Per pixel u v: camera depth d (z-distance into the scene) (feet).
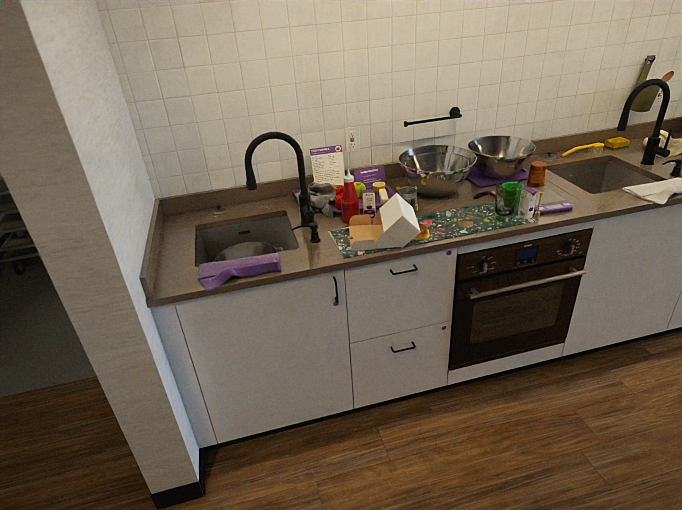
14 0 3.259
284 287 5.599
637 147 8.073
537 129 7.887
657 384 7.479
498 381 7.716
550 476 6.282
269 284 5.524
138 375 5.091
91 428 7.419
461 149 7.130
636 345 8.225
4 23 3.308
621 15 7.260
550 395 7.414
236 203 7.114
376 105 6.977
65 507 6.338
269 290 5.566
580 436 6.766
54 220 4.056
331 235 6.114
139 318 4.761
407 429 7.034
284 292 5.635
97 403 7.848
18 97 3.545
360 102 6.893
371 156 7.364
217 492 6.374
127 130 5.882
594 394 7.382
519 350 7.265
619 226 6.506
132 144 6.017
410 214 5.802
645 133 8.420
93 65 4.868
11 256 11.055
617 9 7.195
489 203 6.599
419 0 6.404
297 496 6.254
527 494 6.094
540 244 6.265
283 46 6.256
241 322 5.693
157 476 5.938
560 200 6.431
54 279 4.317
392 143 7.345
